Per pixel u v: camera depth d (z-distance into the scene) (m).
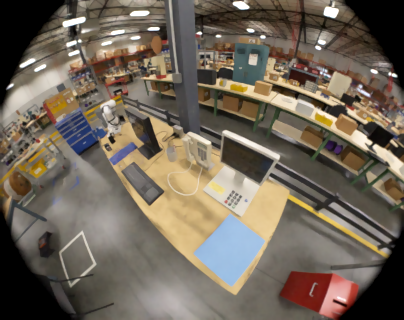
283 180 1.456
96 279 0.737
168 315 0.617
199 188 0.807
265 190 0.777
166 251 1.087
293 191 1.529
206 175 0.878
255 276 0.879
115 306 0.583
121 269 0.886
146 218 1.337
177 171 0.906
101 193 1.534
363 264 0.398
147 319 0.557
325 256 0.852
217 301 0.734
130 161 0.982
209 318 0.611
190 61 1.023
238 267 0.452
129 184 0.822
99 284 0.707
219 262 0.472
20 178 1.065
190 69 1.081
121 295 0.686
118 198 1.501
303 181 1.239
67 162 1.996
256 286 0.805
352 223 0.904
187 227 0.631
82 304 0.472
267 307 0.631
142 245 1.109
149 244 1.125
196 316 0.626
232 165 0.700
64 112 1.735
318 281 0.467
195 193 0.782
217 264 0.466
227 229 0.583
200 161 0.811
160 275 0.904
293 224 1.212
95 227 1.171
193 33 0.845
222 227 0.591
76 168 1.873
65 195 1.430
